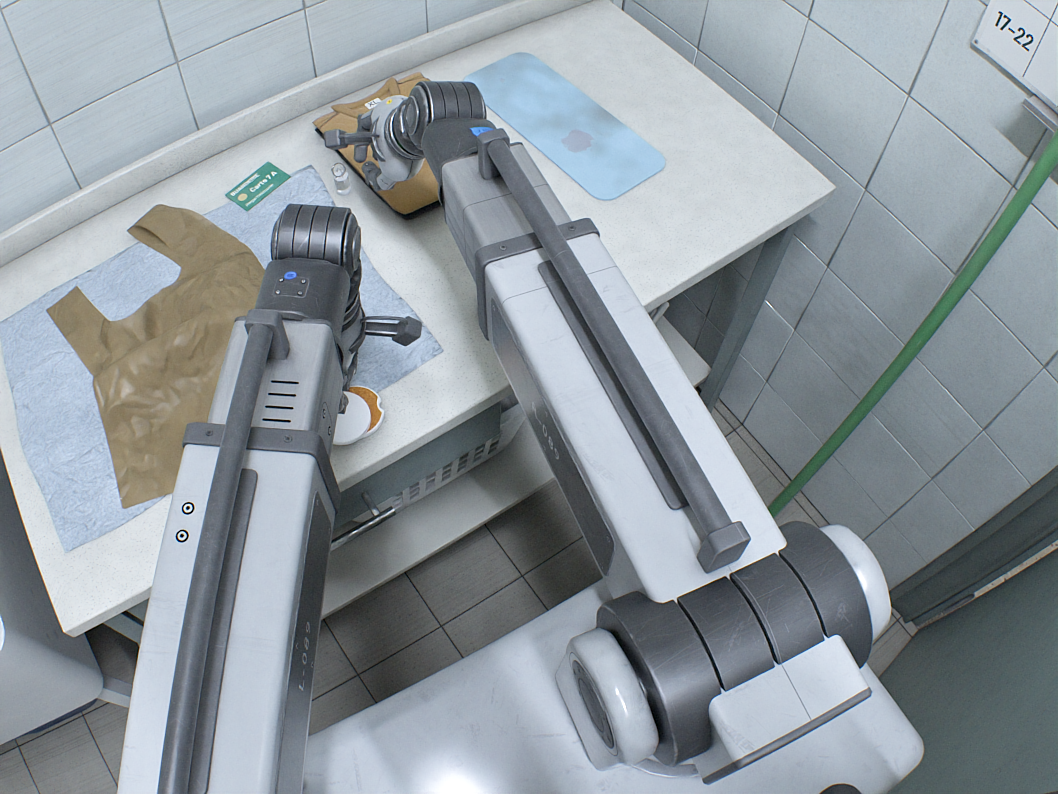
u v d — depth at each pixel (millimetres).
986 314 1085
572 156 1164
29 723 910
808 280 1434
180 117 1109
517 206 594
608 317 480
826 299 1412
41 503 832
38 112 943
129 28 950
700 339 1862
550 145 1176
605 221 1098
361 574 1400
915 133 1062
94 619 765
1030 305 1000
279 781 352
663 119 1222
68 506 831
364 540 1439
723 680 363
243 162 1152
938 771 781
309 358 514
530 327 513
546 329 511
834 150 1226
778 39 1212
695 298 1801
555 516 1734
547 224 530
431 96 687
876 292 1287
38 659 801
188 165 1141
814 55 1162
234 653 381
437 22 1281
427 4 1241
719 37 1329
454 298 1018
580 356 498
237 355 514
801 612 379
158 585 401
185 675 344
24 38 854
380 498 999
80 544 806
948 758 791
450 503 1488
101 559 800
